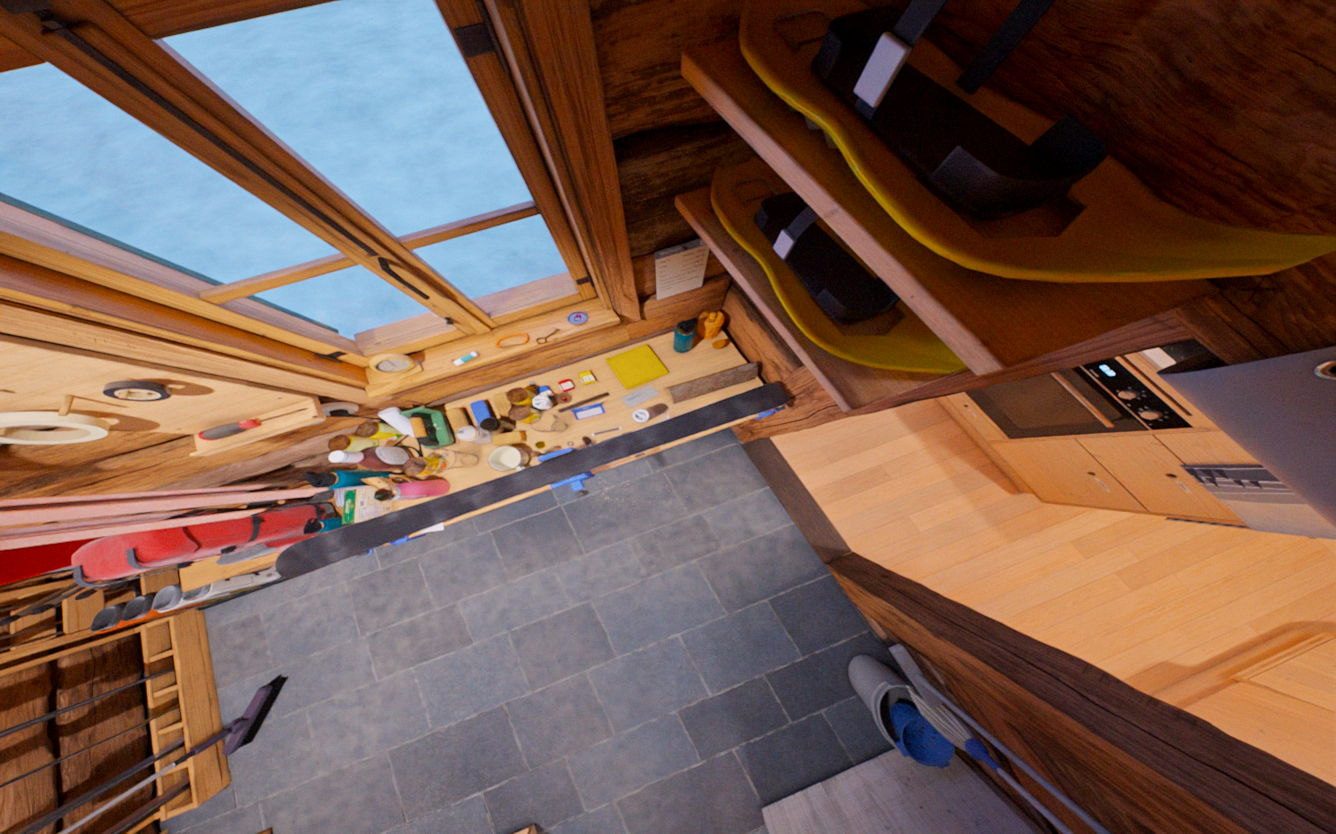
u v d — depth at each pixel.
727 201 0.522
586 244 0.618
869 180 0.265
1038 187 0.231
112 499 0.700
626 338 1.109
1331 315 0.227
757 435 1.569
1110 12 0.239
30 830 1.135
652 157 0.494
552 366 1.148
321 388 0.758
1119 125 0.262
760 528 1.792
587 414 1.094
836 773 1.480
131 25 0.271
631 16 0.335
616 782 1.486
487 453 1.067
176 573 1.756
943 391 0.540
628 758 1.510
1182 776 0.557
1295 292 0.234
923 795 1.292
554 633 1.663
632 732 1.539
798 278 0.473
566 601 1.705
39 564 0.968
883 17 0.291
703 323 1.066
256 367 0.619
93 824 1.345
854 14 0.285
